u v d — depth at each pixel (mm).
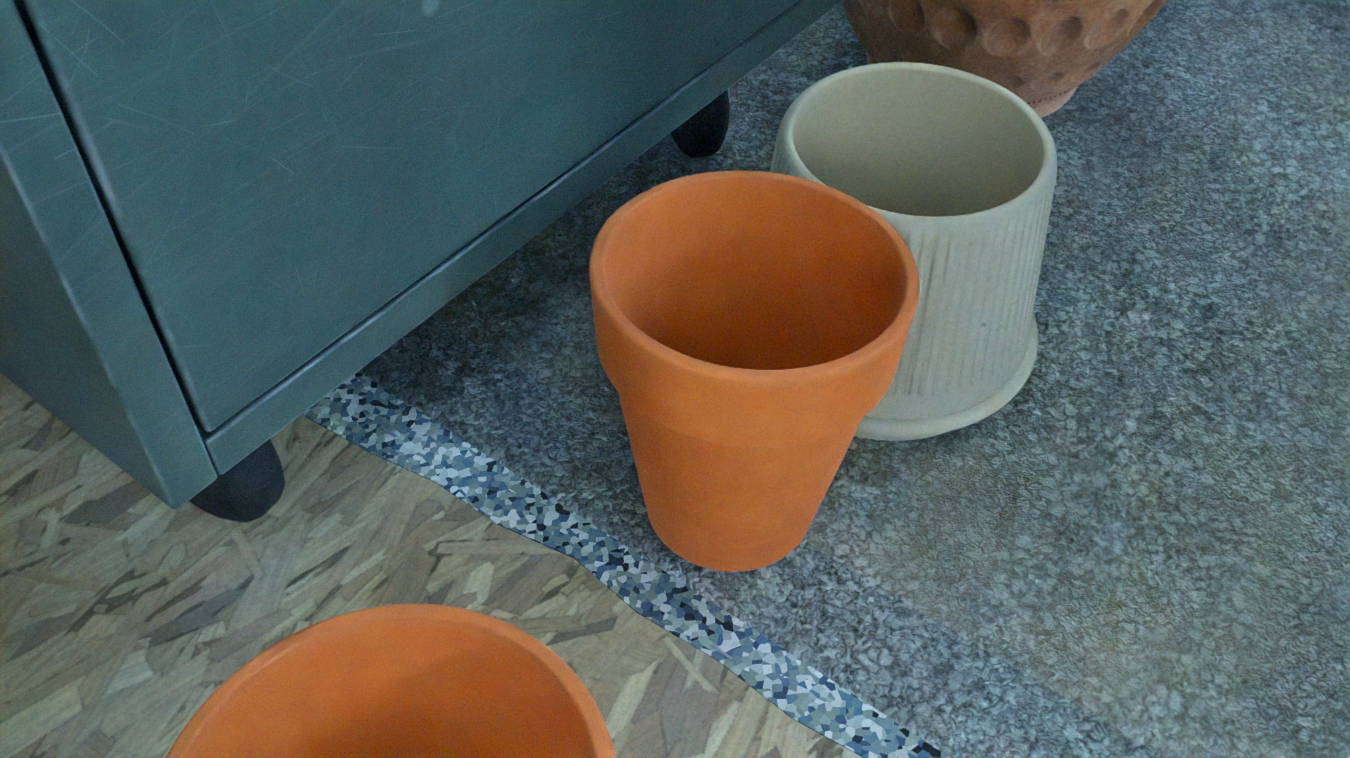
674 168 837
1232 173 833
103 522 633
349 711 424
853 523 633
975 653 581
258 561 617
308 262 478
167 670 575
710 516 560
